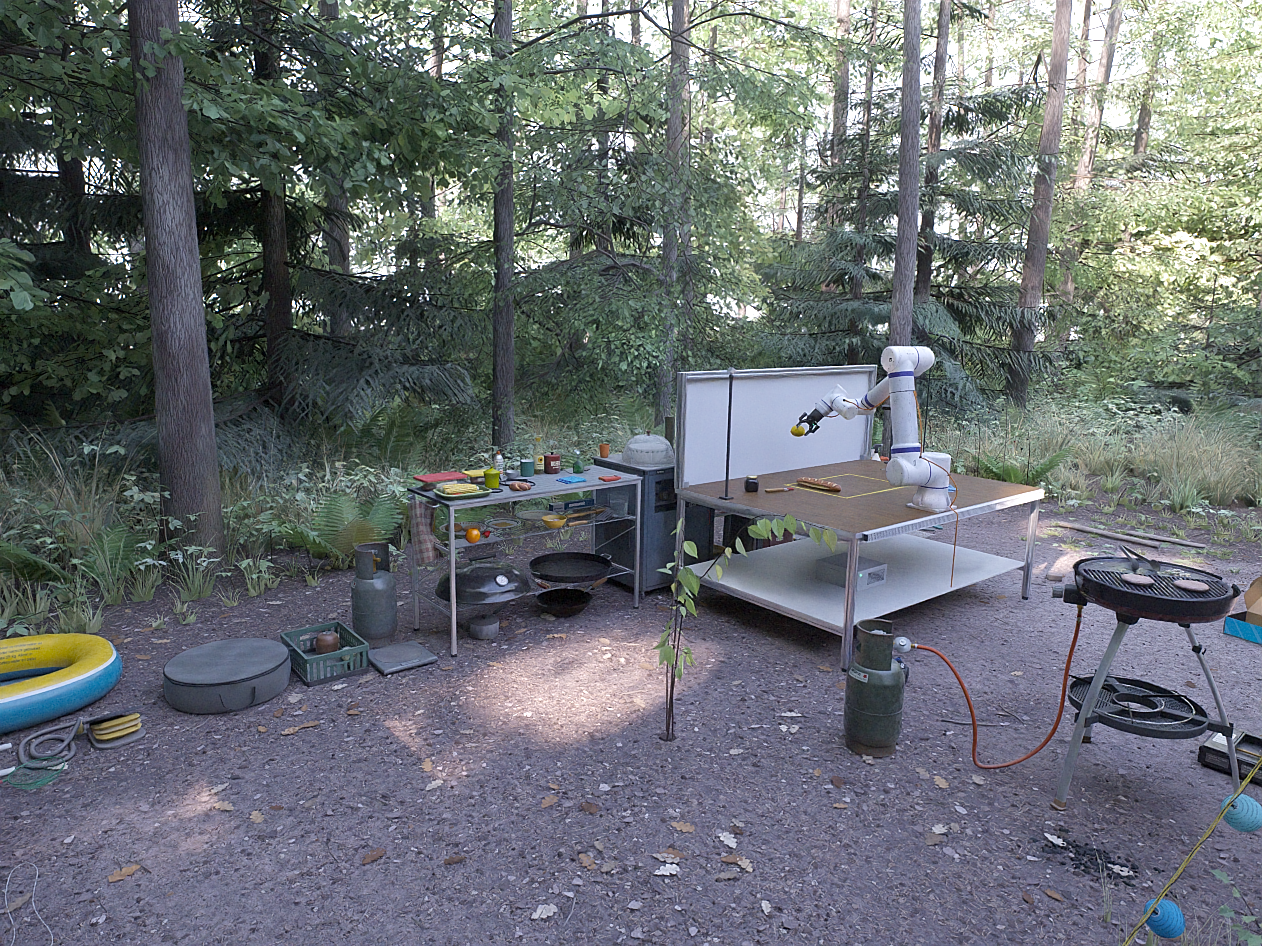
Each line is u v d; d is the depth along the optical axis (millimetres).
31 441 6948
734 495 4814
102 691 3667
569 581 4696
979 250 11588
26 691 3424
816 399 5711
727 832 2840
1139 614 2861
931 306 11136
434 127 6218
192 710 3593
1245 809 2019
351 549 5689
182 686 3588
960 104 11009
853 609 4107
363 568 4293
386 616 4346
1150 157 18970
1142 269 18985
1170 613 2808
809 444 5738
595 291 8417
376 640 4353
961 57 17421
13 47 5680
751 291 15515
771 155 12999
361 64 5928
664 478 5120
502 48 5728
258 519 6026
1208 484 8073
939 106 11103
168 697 3651
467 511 6250
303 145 6284
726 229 14261
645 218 10998
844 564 4790
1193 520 7328
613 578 5380
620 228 12385
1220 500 8168
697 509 5342
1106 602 2939
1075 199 13962
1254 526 7285
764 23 13542
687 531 5312
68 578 5016
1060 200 15824
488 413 7556
